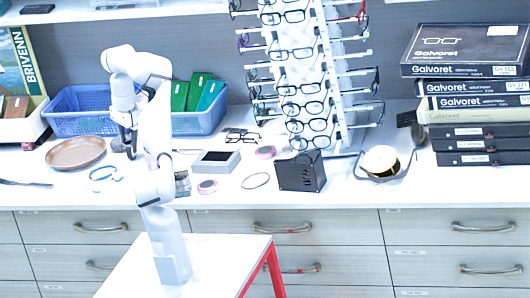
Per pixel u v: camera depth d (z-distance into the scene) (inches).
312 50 162.28
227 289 154.15
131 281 159.45
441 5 174.00
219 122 186.44
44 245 181.70
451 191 160.30
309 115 171.00
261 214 168.59
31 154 189.83
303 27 165.30
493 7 172.03
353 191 164.63
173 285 157.00
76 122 189.40
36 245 182.12
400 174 162.23
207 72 188.56
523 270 161.32
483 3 172.16
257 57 185.84
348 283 169.90
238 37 185.16
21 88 193.07
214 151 177.55
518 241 159.53
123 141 182.50
